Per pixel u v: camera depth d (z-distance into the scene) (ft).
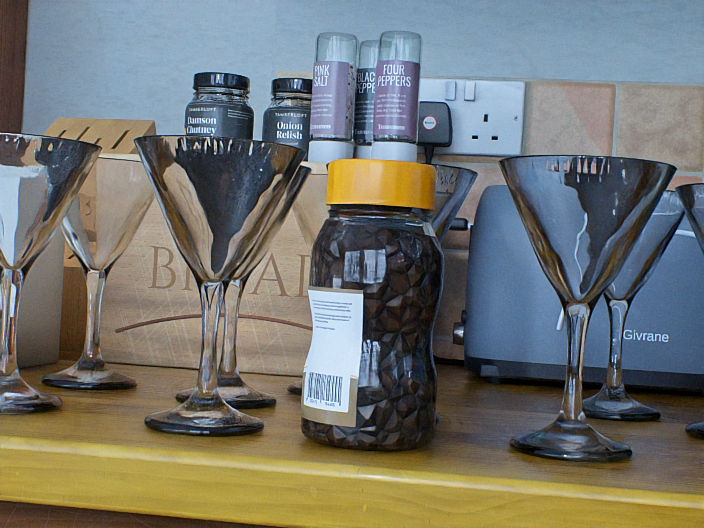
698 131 3.973
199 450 1.931
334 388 2.026
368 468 1.863
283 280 3.272
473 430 2.368
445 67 4.130
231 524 2.012
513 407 2.819
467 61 4.118
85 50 4.482
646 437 2.412
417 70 3.292
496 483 1.823
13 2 4.377
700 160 3.971
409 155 3.282
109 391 2.674
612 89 4.020
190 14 4.417
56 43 4.501
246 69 4.381
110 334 3.352
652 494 1.788
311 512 1.865
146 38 4.444
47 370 3.056
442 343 4.104
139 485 1.911
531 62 4.082
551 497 1.805
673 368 3.291
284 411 2.497
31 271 3.100
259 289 3.283
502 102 4.048
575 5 4.060
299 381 3.144
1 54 4.304
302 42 4.214
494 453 2.081
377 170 2.037
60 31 4.498
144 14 4.446
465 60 4.119
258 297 3.283
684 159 3.979
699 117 3.973
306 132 3.497
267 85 4.367
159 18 4.436
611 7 4.040
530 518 1.810
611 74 4.037
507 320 3.374
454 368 3.853
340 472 1.860
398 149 3.267
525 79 4.076
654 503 1.780
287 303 3.269
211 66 4.402
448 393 3.055
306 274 3.262
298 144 3.491
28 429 2.050
